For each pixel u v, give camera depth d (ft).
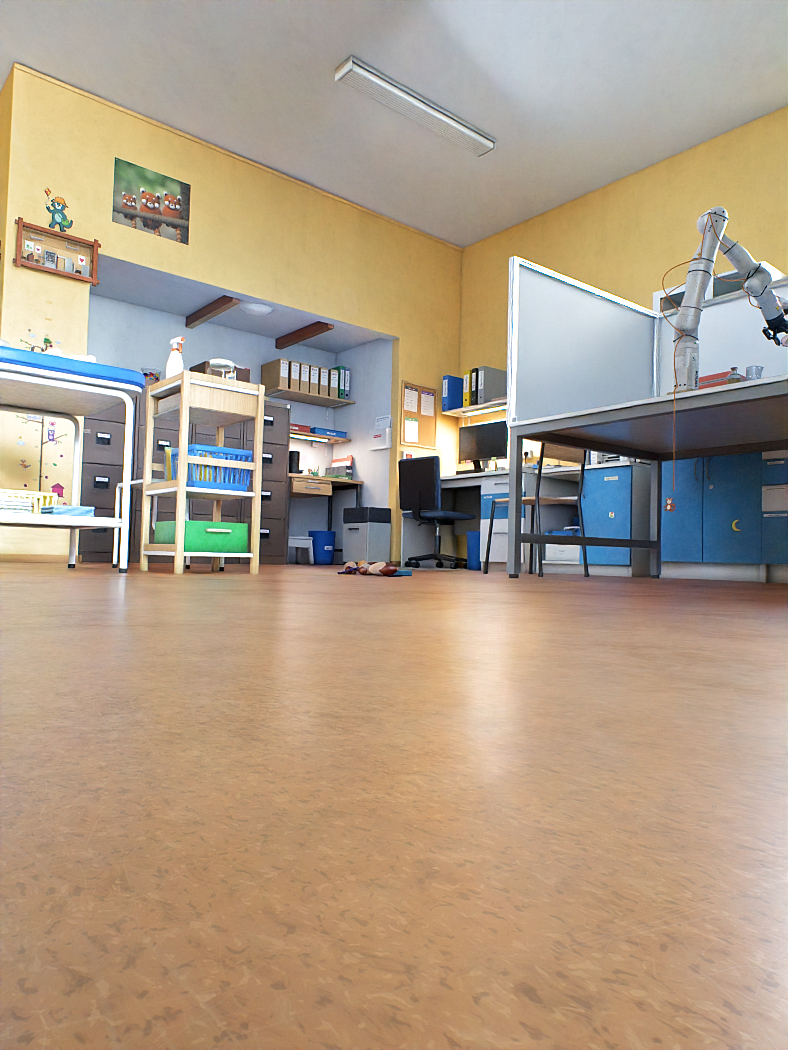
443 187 18.506
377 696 1.613
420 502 18.928
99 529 16.131
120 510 16.353
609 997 0.522
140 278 16.952
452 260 21.842
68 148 14.759
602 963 0.566
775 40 13.024
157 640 2.507
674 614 4.407
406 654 2.312
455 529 21.375
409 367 20.657
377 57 13.735
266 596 5.165
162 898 0.653
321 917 0.627
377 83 14.134
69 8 12.686
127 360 18.622
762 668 2.203
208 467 9.939
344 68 13.829
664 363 14.354
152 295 18.066
